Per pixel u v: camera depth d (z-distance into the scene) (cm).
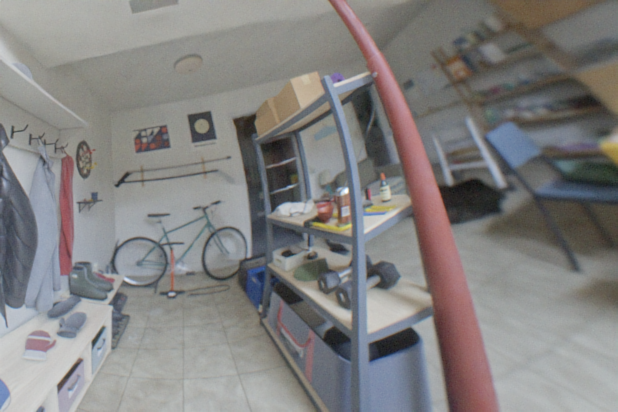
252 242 199.2
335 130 158.9
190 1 96.4
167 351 50.6
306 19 125.1
